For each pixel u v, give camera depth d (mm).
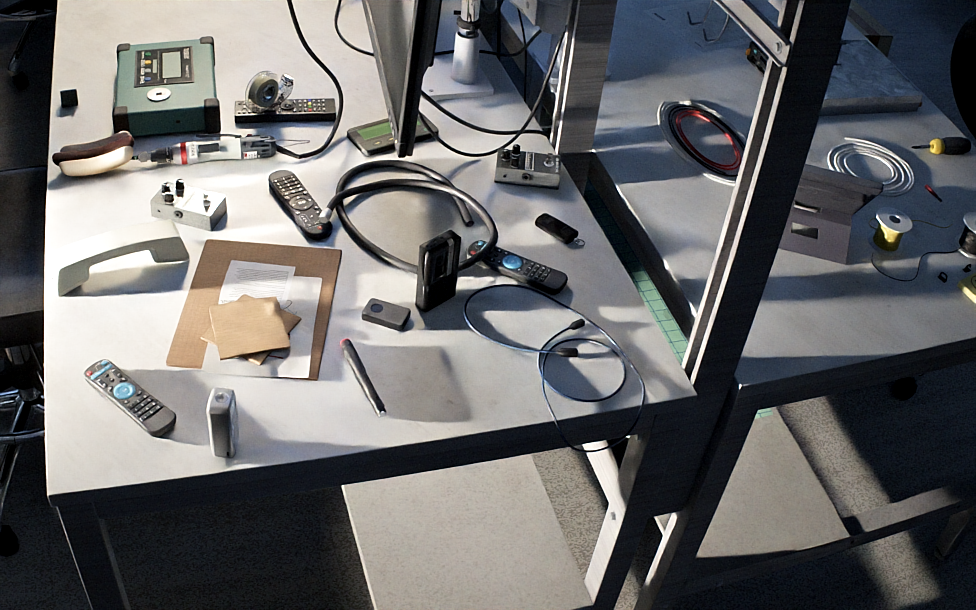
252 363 1494
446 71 2093
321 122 1959
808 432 2550
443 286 1585
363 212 1766
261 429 1411
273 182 1784
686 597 2185
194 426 1408
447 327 1574
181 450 1376
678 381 1514
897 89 2128
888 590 2192
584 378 1510
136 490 1337
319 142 1910
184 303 1577
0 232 2043
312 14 2276
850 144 2021
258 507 2317
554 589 1864
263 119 1943
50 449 1360
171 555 2206
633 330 1589
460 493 2018
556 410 1463
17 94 3521
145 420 1387
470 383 1493
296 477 1404
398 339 1550
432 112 2002
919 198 1901
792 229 1798
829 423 2574
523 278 1642
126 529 2247
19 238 2033
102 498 1332
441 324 1578
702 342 1515
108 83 2036
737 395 1523
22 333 1875
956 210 1882
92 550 1408
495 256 1670
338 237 1715
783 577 2224
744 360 1551
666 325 2392
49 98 3505
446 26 2262
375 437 1412
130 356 1496
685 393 1497
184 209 1698
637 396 1489
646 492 1642
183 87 1923
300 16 2267
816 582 2213
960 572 2221
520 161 1842
